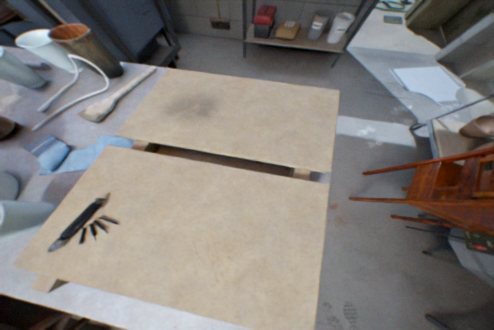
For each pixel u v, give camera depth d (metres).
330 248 0.910
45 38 0.268
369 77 1.506
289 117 0.208
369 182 1.073
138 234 0.150
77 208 0.160
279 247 0.145
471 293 0.822
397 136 1.227
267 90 0.229
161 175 0.175
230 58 1.633
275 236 0.149
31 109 0.266
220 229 0.152
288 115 0.209
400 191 1.047
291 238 0.148
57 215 0.158
